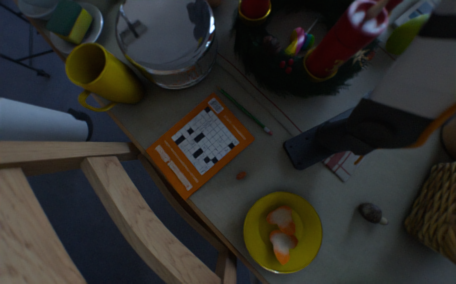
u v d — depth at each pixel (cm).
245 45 21.9
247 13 19.0
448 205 19.0
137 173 100.1
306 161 23.5
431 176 22.8
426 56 8.1
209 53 21.6
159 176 29.2
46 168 15.0
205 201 24.7
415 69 8.8
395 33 22.8
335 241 23.4
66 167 17.2
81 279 11.5
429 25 7.3
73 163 17.6
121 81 20.2
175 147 25.0
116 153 23.1
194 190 24.3
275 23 27.0
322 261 23.2
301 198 22.6
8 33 114.8
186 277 17.6
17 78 110.4
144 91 26.4
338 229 23.6
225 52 26.8
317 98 25.4
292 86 21.6
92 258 96.0
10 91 109.6
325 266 23.1
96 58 20.6
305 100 25.5
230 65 26.5
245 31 22.1
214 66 26.8
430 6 25.6
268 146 25.2
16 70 111.1
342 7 22.2
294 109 25.4
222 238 24.1
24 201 11.6
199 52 20.1
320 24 26.7
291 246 22.3
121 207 18.2
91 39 26.7
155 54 19.7
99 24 26.6
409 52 8.7
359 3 11.8
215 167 24.5
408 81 9.4
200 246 94.3
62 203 100.1
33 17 26.8
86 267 95.6
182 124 25.4
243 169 25.0
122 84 20.5
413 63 8.8
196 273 19.1
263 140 25.3
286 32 26.8
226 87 26.4
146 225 19.5
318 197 24.2
